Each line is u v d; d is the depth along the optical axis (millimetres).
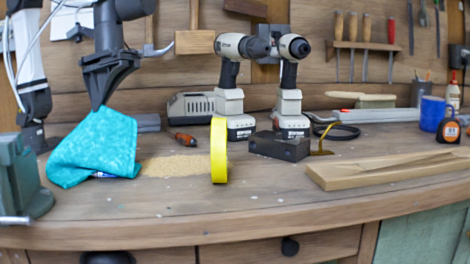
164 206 566
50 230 484
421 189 611
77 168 677
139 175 688
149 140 911
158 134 964
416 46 1306
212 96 1051
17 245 478
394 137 937
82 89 1105
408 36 1288
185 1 1102
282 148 766
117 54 615
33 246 485
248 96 1202
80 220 511
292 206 568
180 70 1156
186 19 1118
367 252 715
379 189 620
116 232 506
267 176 688
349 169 664
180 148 850
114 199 584
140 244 518
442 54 1342
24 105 735
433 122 969
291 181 664
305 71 1241
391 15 1252
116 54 615
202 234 534
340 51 1248
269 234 557
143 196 599
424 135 957
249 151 822
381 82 1312
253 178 679
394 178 648
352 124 1071
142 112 1145
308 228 569
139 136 945
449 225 772
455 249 804
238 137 895
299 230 567
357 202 578
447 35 1326
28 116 749
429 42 1315
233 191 623
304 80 1248
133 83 1136
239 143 888
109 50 614
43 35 1031
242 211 554
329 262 946
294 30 1196
